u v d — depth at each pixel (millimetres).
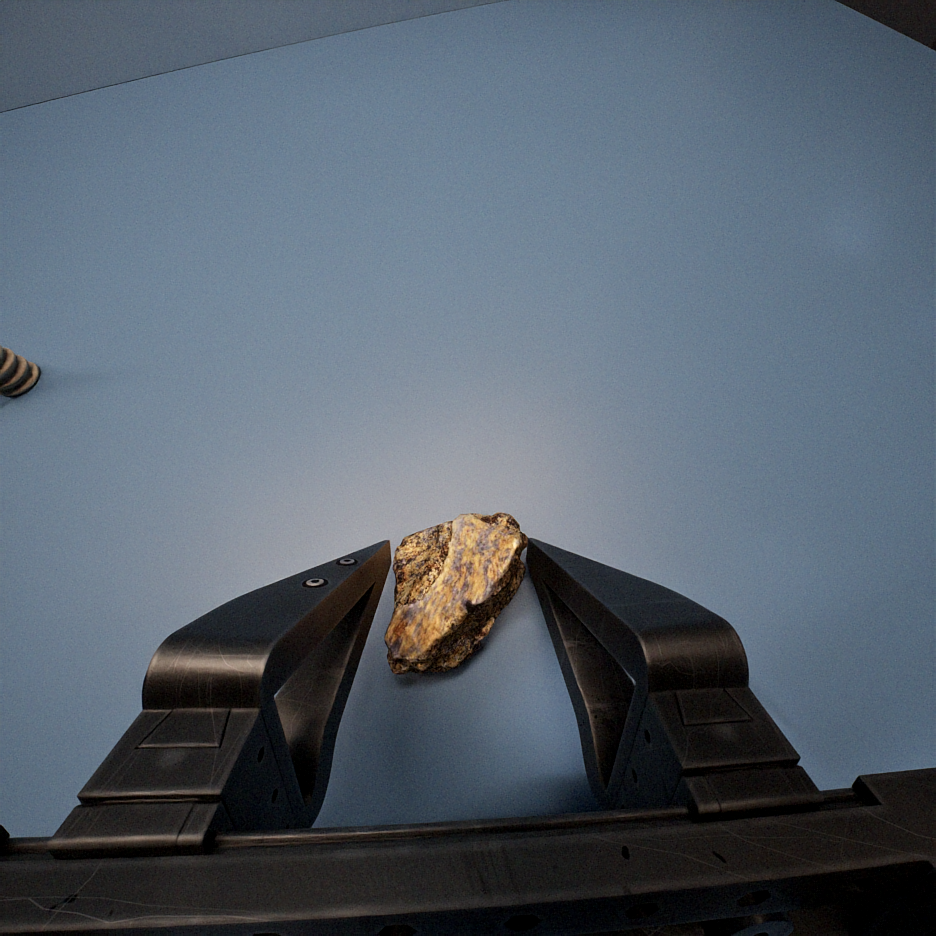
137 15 282
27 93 290
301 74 307
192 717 60
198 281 211
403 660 120
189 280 211
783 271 211
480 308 200
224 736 57
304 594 86
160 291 208
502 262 214
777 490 159
